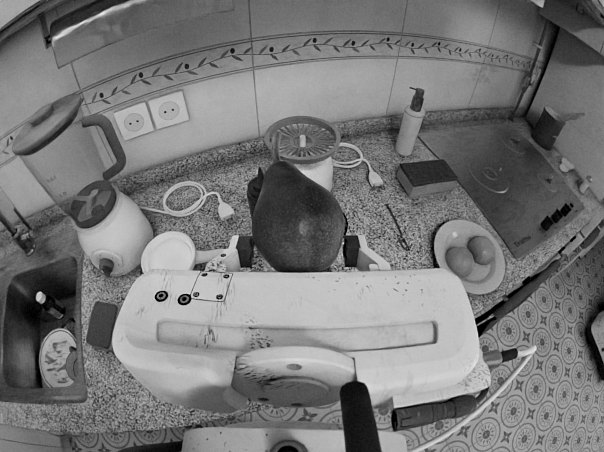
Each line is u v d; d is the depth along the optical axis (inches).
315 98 28.27
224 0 12.27
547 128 33.29
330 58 24.93
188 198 27.14
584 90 25.95
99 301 20.18
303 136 23.40
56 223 25.04
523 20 24.38
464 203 27.40
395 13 22.23
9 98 13.41
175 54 19.51
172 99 22.34
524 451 33.36
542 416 37.53
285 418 43.87
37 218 23.54
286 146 23.37
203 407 5.06
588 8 11.38
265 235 7.26
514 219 25.99
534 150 34.76
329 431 2.74
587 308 52.22
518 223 25.67
